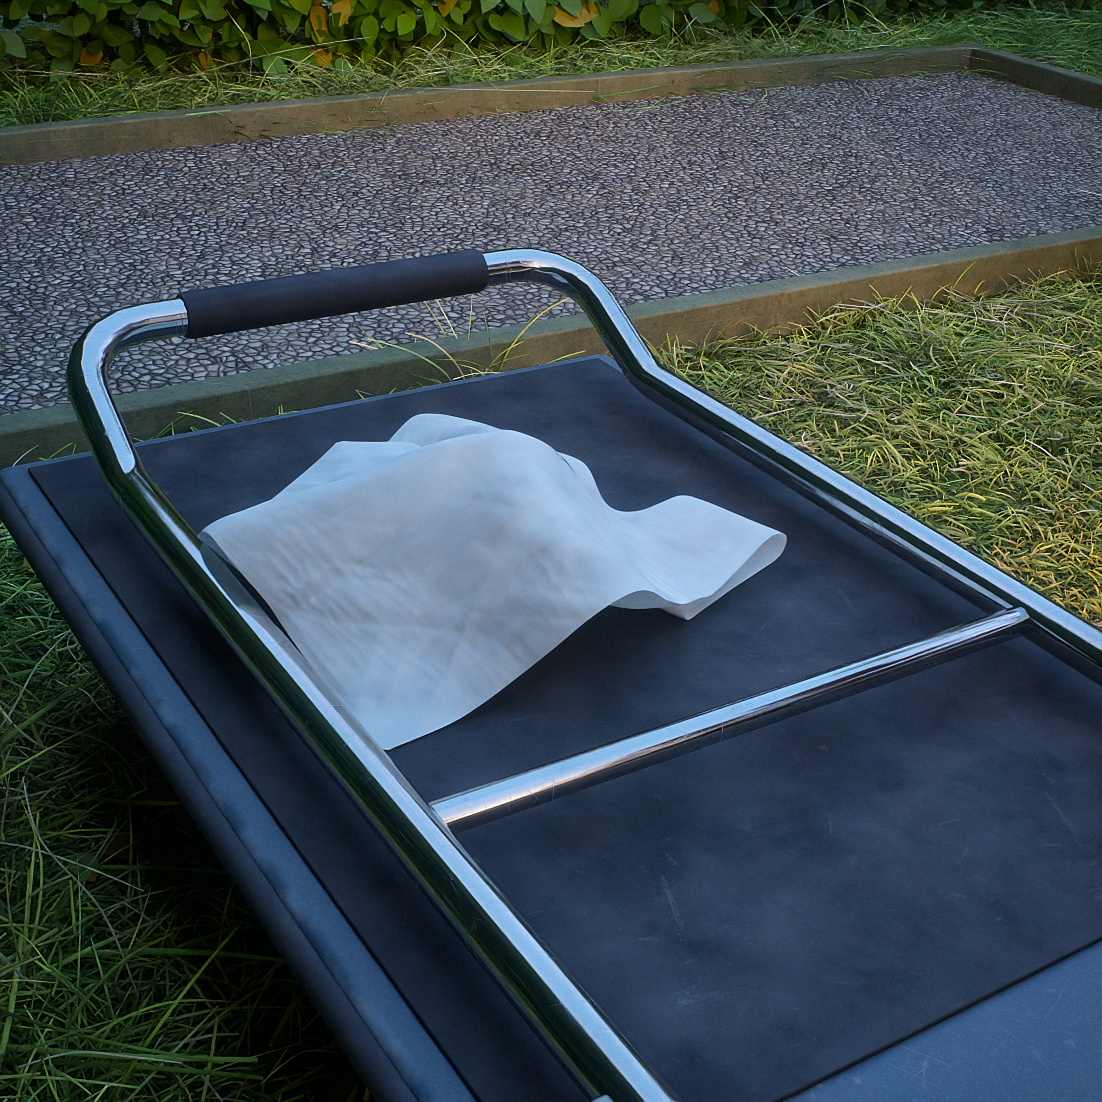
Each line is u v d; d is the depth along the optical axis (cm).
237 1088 77.2
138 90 252.1
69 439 132.7
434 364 147.3
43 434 131.2
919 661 78.0
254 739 75.1
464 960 62.7
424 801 65.3
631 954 63.5
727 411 101.7
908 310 180.9
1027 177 233.5
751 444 98.9
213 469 100.2
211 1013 78.2
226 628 77.2
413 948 63.2
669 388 105.6
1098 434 150.1
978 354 164.8
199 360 155.8
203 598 79.4
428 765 74.0
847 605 88.9
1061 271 186.2
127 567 88.8
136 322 97.4
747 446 99.2
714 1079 57.9
